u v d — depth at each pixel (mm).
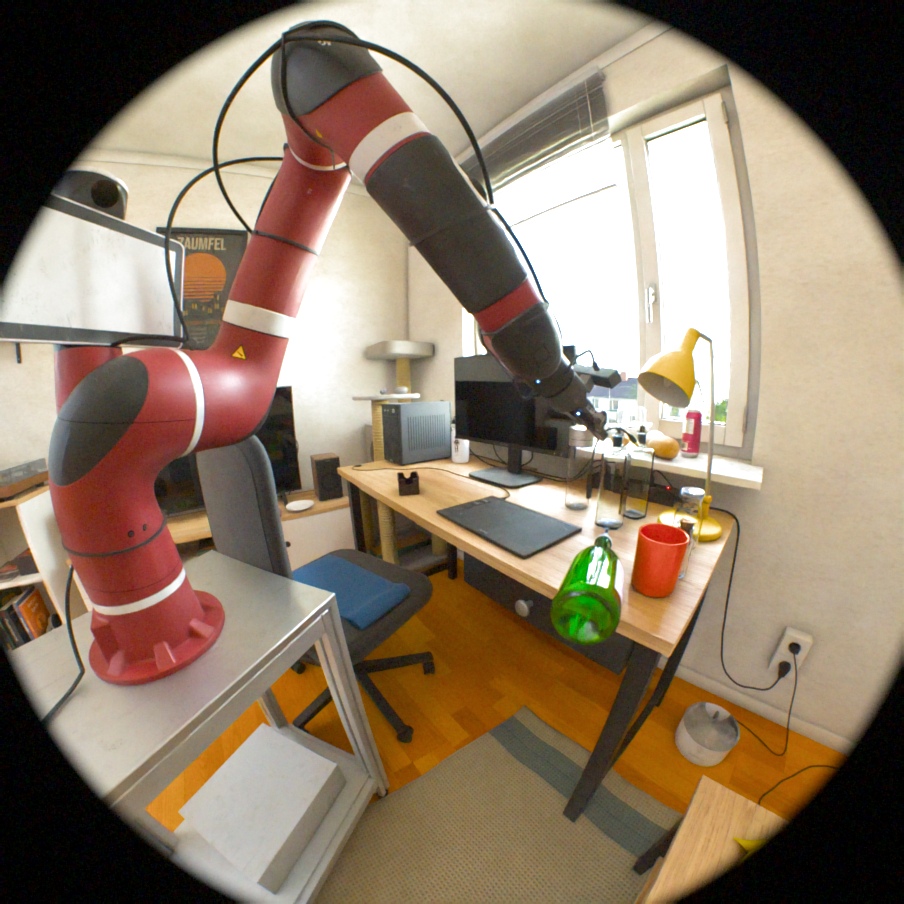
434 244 277
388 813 565
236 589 458
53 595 776
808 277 506
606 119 754
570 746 746
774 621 677
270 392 421
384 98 187
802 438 602
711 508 707
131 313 267
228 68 624
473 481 1085
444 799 612
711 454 601
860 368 456
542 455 1381
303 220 339
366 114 191
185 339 285
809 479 596
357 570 989
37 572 759
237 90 164
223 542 652
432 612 1474
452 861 454
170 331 330
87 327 216
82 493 201
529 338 344
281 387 1485
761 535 716
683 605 391
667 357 515
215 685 268
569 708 896
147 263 272
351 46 156
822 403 547
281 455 1545
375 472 1225
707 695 819
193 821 332
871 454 461
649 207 839
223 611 389
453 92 925
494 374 1060
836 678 510
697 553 530
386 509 1683
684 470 727
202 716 231
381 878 409
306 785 464
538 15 553
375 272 1864
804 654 572
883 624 429
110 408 203
